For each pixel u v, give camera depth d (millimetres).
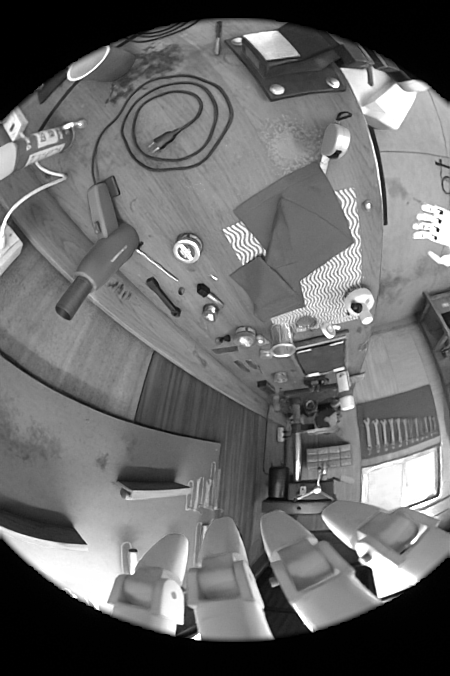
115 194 259
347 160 193
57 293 279
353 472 1151
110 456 291
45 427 190
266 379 947
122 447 327
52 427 203
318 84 81
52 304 266
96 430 287
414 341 1477
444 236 180
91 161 192
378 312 1654
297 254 365
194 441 552
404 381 1350
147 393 462
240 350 719
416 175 536
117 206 287
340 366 725
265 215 306
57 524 96
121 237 299
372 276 383
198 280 453
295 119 154
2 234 108
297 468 841
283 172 237
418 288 1288
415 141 335
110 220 276
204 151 215
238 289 470
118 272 425
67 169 186
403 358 1470
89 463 241
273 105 138
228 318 567
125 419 375
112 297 399
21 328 196
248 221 319
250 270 410
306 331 591
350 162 194
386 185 700
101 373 353
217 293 486
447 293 1103
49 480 146
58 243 263
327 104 115
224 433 750
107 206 258
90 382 322
